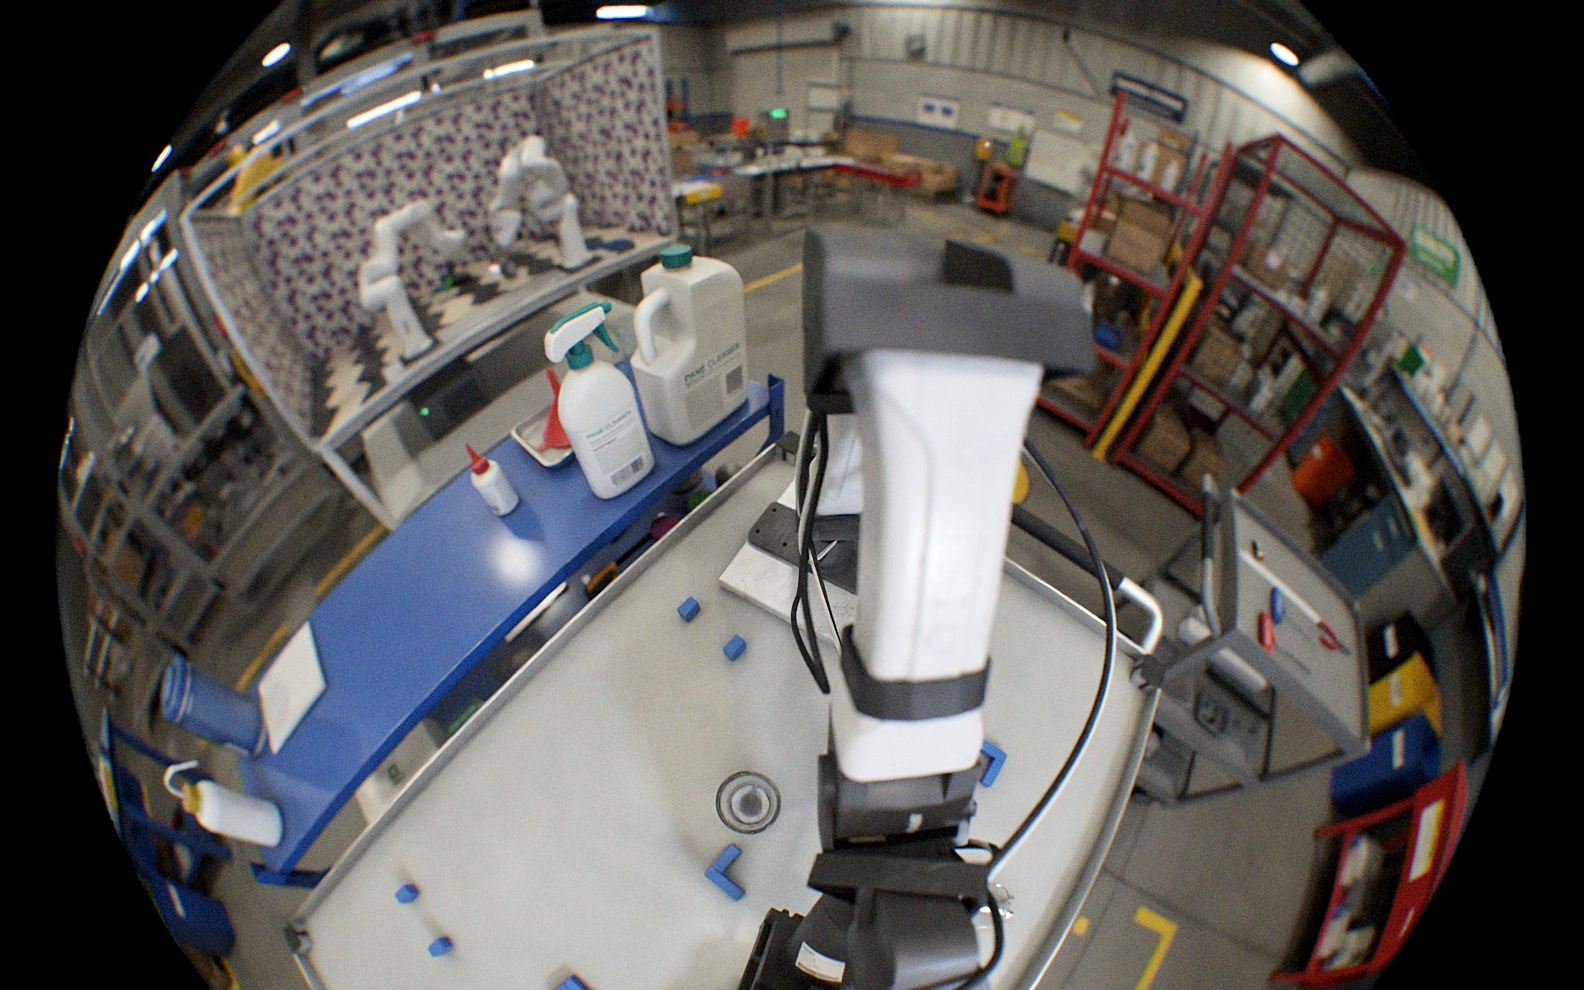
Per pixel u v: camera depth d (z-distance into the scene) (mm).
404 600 498
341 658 431
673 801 383
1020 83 3779
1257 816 881
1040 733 420
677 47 5335
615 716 433
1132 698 433
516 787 374
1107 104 3231
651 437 691
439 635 472
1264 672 478
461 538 567
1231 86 1679
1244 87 1528
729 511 601
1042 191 4917
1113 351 1671
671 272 500
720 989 269
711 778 400
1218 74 1687
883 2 3676
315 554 1560
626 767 401
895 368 120
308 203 868
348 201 1056
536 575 534
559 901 307
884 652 152
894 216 4721
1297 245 2495
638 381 599
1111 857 940
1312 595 544
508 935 274
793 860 352
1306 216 2103
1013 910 307
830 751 218
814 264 136
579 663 466
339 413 1031
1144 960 688
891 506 137
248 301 650
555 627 887
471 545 560
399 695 415
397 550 550
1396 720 568
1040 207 5132
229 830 158
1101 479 1915
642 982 267
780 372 2326
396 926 242
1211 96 2047
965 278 143
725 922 312
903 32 4027
